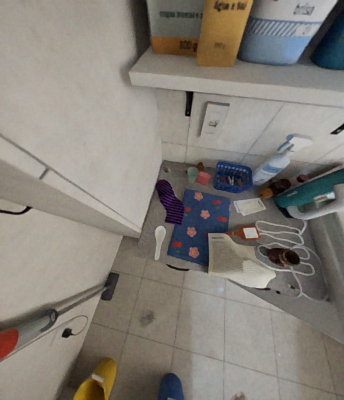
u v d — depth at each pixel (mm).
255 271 366
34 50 104
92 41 153
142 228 523
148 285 1148
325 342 983
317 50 206
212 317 1049
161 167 663
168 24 200
